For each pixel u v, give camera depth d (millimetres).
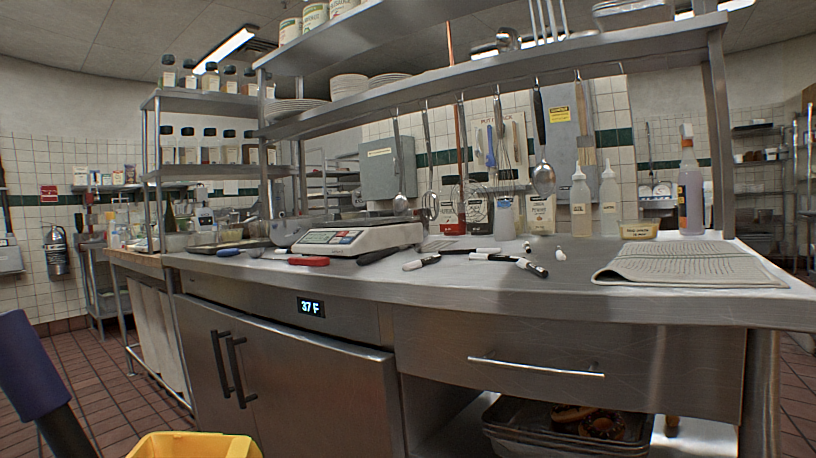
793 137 3586
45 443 1493
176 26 2765
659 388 437
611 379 478
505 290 511
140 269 1640
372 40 1491
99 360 2443
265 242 1362
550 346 531
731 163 683
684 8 2865
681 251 606
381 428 706
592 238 976
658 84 4475
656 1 720
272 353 907
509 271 626
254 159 1807
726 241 644
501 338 576
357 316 779
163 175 1356
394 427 709
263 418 991
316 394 817
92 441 1478
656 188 4403
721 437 610
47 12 2337
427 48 4101
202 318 1161
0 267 2684
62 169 3144
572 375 469
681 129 856
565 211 2395
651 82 4529
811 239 3544
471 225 1234
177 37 2961
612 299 428
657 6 725
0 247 2690
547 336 533
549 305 476
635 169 2109
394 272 698
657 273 463
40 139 3013
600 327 486
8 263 2715
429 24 1377
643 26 741
